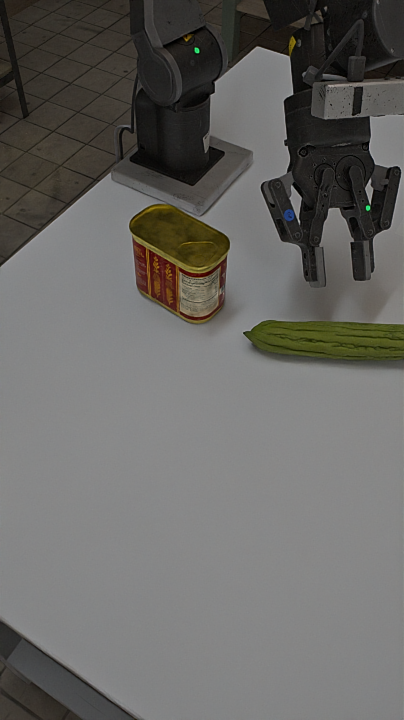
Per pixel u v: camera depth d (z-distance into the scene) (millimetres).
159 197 767
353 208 595
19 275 688
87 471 545
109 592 483
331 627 470
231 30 2641
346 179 578
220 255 597
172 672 450
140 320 652
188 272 593
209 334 642
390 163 827
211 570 495
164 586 486
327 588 488
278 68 970
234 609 477
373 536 514
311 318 658
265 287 684
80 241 723
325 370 617
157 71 671
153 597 481
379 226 598
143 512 523
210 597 482
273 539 511
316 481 544
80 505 526
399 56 504
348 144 567
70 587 485
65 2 3065
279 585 489
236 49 2730
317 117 543
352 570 497
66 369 611
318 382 608
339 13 511
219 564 498
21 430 569
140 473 545
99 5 3055
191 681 446
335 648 462
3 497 529
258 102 910
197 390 599
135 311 659
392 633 469
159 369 614
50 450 557
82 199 769
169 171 773
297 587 488
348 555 504
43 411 582
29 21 2938
